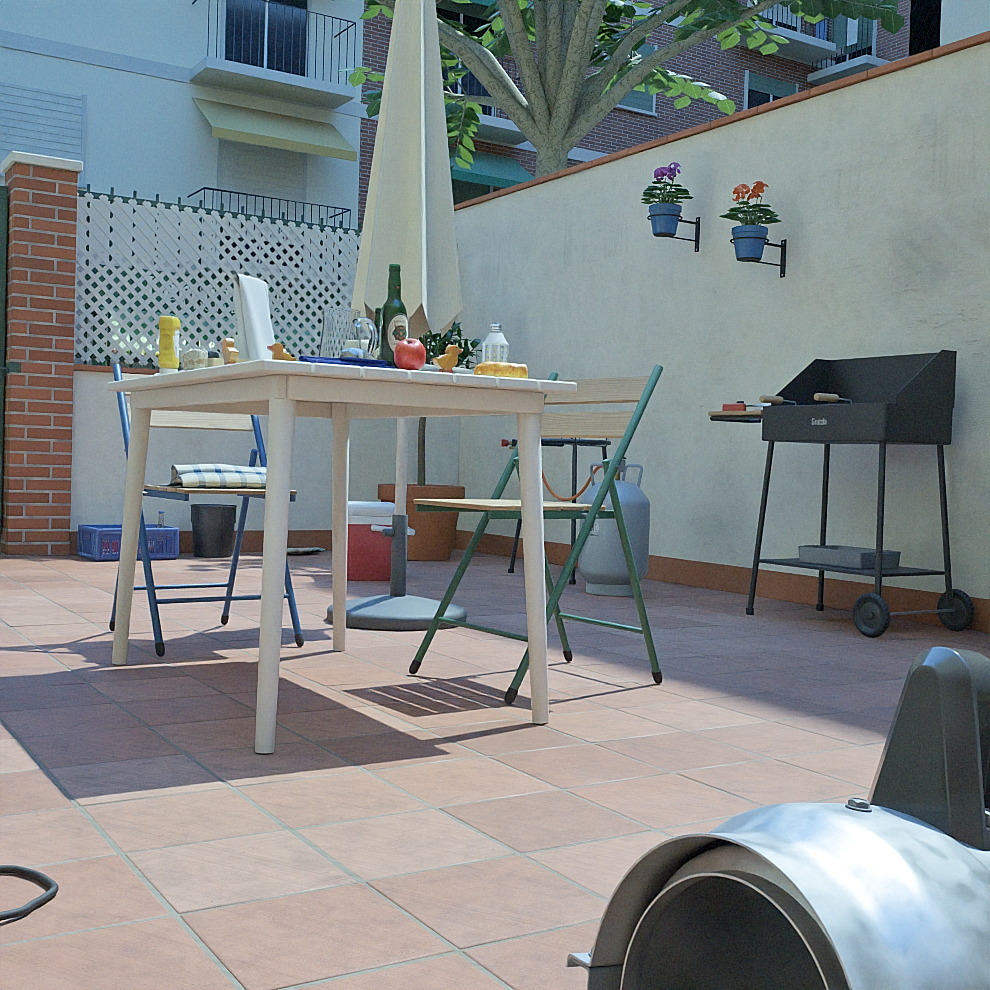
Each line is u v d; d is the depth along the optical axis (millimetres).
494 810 1897
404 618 3825
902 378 4398
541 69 9495
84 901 1465
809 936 563
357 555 5296
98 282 6251
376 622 3824
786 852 592
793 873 569
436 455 7281
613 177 6084
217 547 6232
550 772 2140
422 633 3785
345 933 1389
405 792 1988
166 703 2617
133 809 1844
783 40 10271
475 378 2375
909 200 4530
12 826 1743
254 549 6680
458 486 6692
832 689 3038
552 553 6492
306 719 2505
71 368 6077
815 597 4895
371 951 1341
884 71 4612
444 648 3498
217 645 3423
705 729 2537
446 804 1925
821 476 4885
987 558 4228
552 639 3743
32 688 2736
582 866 1648
